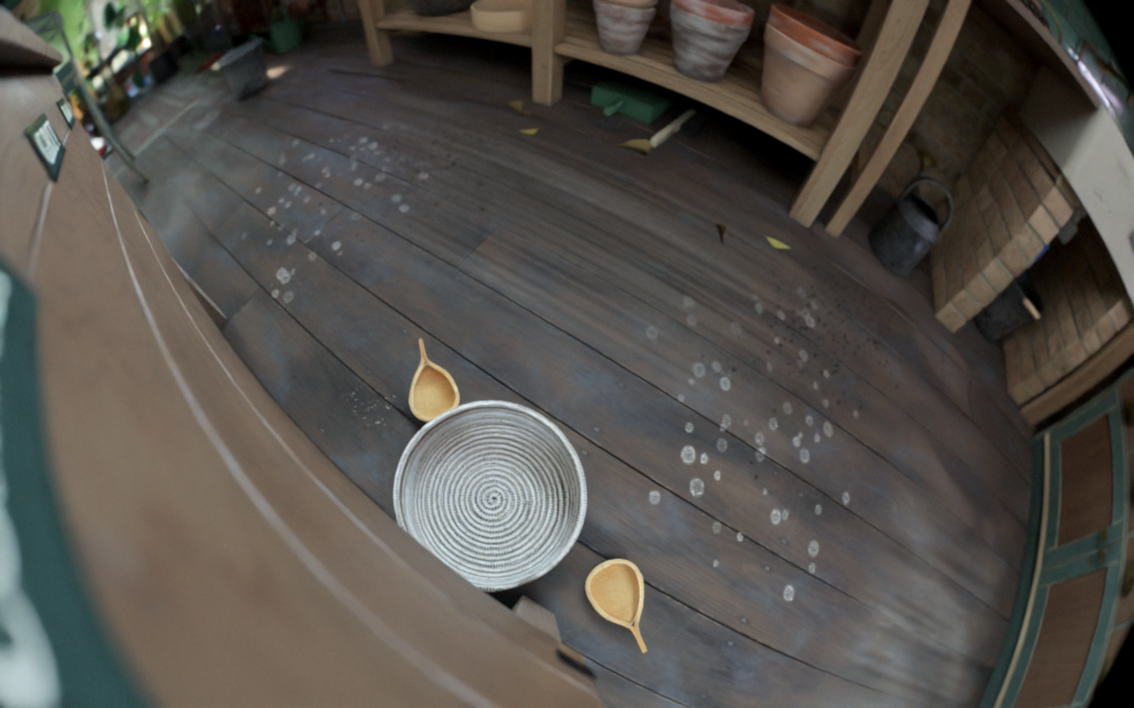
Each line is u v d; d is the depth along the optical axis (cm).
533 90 111.4
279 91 134.3
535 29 91.8
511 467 63.7
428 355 73.5
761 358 74.1
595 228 88.4
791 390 71.0
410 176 97.2
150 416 10.0
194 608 5.2
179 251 88.7
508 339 75.2
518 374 72.1
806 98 71.9
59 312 6.7
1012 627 34.4
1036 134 31.5
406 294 79.7
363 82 128.4
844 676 44.3
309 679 6.3
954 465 61.5
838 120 66.6
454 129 107.5
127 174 120.7
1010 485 56.3
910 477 61.4
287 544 12.5
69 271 8.8
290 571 10.7
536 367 72.7
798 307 80.2
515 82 122.4
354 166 100.5
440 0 106.1
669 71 90.1
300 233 88.7
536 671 18.3
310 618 9.0
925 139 80.4
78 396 5.9
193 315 34.0
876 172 69.6
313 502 20.2
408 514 56.1
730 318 78.2
